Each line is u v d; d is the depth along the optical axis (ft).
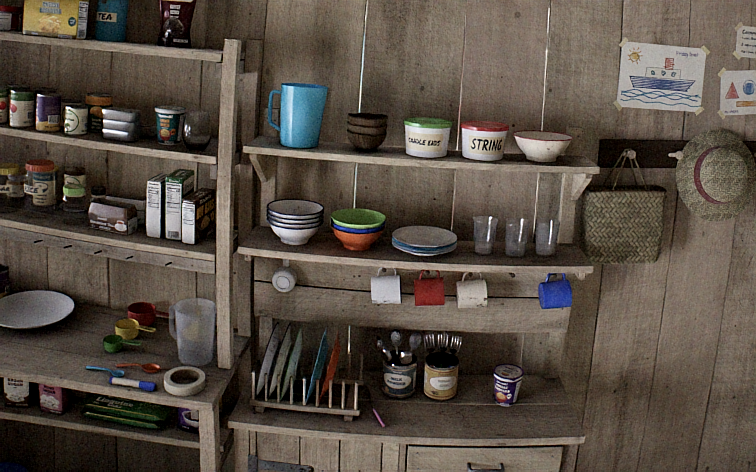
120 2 5.739
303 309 5.842
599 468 6.243
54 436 5.899
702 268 6.461
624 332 6.369
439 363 5.822
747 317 6.455
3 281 5.673
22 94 5.351
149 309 5.955
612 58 6.544
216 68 5.424
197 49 5.793
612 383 6.322
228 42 5.412
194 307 6.108
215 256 5.292
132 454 5.927
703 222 6.493
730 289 6.465
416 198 6.336
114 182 6.140
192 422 5.388
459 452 4.847
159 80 6.244
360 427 4.920
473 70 6.452
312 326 6.176
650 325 6.390
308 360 6.147
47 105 5.338
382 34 6.420
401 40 6.428
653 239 6.048
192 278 6.127
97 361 4.905
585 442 6.257
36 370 4.560
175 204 5.474
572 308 6.350
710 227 6.494
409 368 5.505
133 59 6.239
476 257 5.560
